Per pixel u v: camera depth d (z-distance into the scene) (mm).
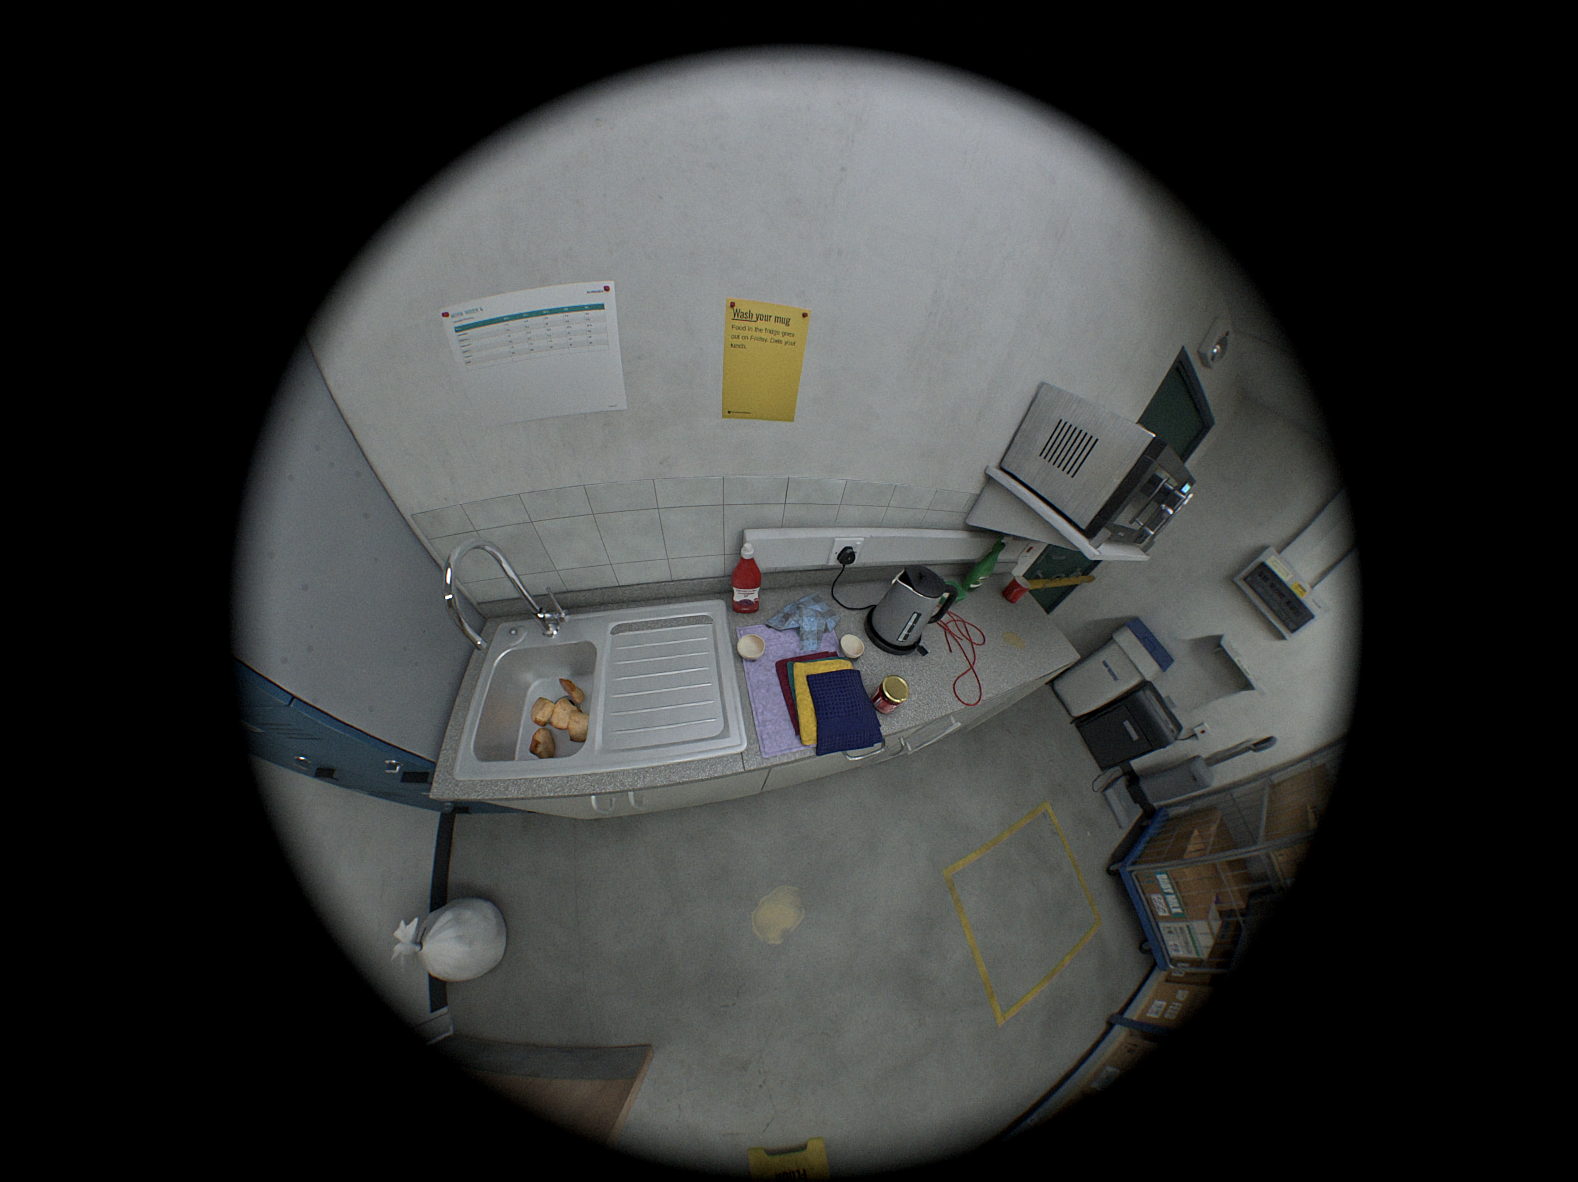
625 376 391
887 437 613
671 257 275
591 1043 456
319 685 187
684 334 370
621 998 608
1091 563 1571
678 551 707
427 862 610
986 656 854
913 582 680
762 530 717
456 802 640
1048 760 1544
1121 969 657
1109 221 221
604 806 744
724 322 372
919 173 214
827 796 1309
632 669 653
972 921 945
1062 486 564
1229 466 773
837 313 394
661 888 932
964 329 437
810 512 724
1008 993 699
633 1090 302
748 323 381
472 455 375
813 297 367
